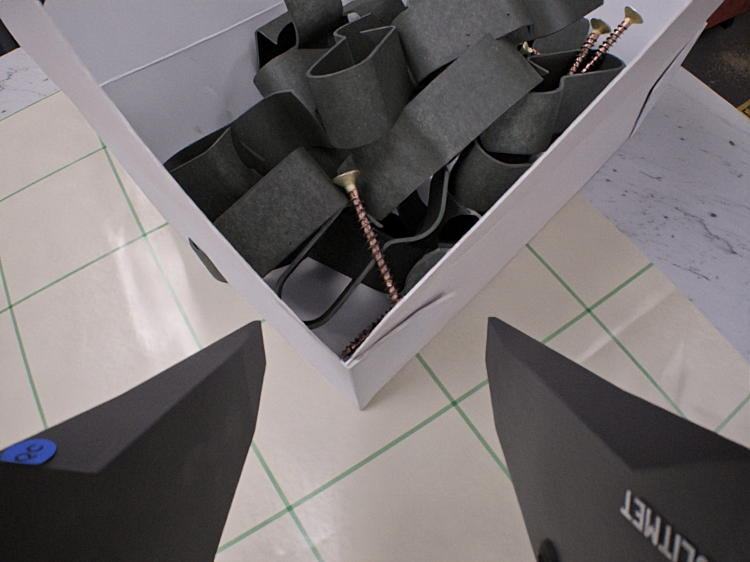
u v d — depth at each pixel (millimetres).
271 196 150
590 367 182
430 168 155
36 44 91
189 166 158
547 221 212
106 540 56
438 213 160
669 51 134
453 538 154
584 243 210
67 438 62
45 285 202
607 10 213
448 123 156
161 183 92
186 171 160
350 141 143
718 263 205
